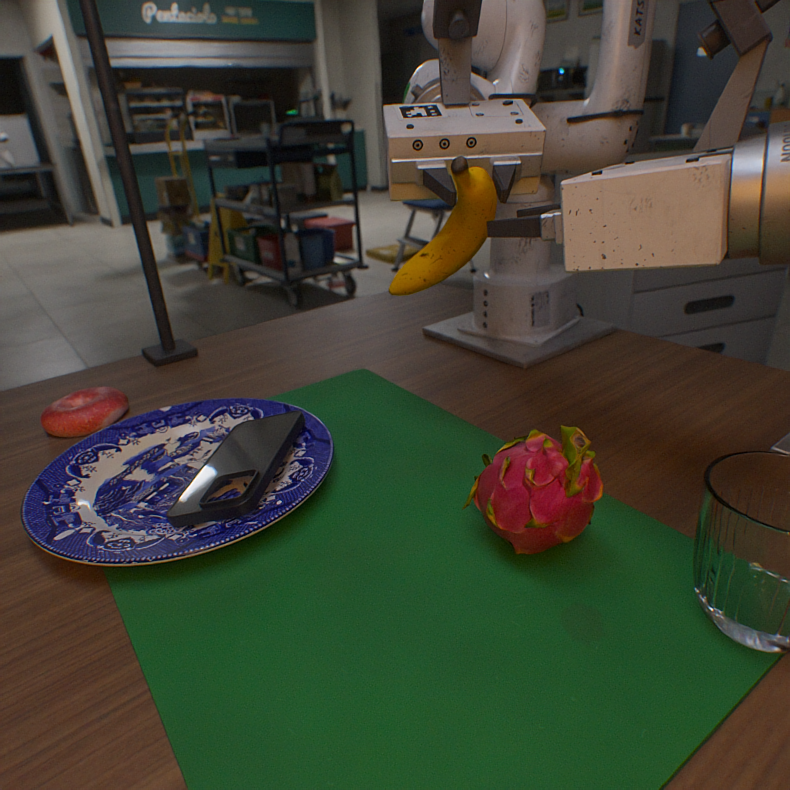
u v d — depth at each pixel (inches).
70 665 13.72
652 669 12.58
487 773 10.79
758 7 12.01
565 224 13.34
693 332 62.28
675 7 272.67
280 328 35.75
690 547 15.95
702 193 11.69
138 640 14.08
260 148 124.65
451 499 18.56
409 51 408.72
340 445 22.06
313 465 19.37
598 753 11.01
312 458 19.84
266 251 142.66
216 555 16.74
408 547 16.59
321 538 17.17
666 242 12.37
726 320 63.09
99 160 269.29
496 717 11.78
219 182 306.05
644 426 22.40
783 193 11.74
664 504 17.98
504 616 14.13
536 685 12.38
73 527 17.19
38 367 113.28
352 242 200.90
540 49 22.43
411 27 411.81
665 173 11.90
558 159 26.44
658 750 10.99
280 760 11.22
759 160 12.13
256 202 139.56
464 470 20.03
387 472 20.19
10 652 14.17
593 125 24.78
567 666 12.76
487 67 23.44
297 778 10.90
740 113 12.45
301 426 21.27
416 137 17.66
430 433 22.51
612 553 15.91
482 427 23.04
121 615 14.85
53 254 224.68
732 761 10.89
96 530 17.13
